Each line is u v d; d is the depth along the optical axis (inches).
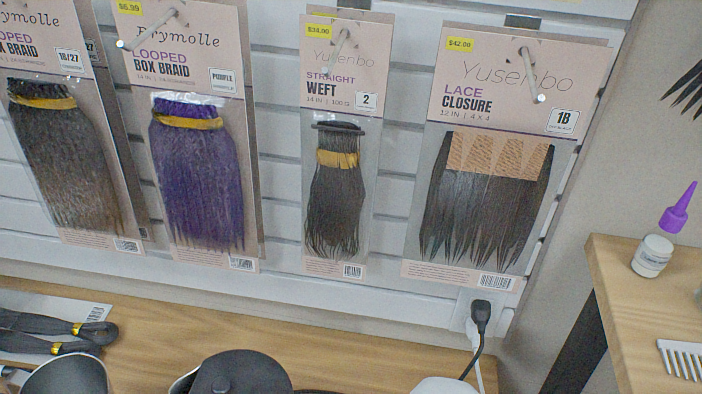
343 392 33.88
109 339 34.89
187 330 36.62
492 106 22.48
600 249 27.90
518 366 37.17
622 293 25.71
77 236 31.68
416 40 23.02
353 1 22.27
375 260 31.66
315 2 22.64
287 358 35.46
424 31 22.72
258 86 25.54
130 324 36.70
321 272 30.52
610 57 20.44
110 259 35.20
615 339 24.04
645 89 23.69
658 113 24.29
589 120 24.14
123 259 35.00
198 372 26.77
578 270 30.87
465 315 33.08
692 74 21.34
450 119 23.17
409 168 27.21
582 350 30.61
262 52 24.72
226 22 21.43
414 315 34.22
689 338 23.94
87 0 23.06
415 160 26.85
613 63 22.40
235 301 37.30
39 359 34.22
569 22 21.97
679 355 23.01
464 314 33.16
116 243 31.57
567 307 32.87
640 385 22.00
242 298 36.98
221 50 22.27
